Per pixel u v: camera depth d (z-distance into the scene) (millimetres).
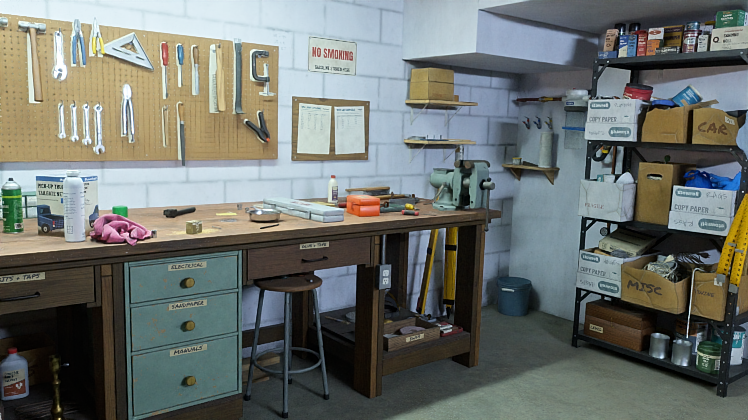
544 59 3821
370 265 2958
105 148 2879
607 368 3561
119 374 2281
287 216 2898
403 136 4024
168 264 2344
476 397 3121
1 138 2617
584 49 4062
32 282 2061
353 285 3924
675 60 3590
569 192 4394
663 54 3345
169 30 3015
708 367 3286
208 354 2493
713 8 3188
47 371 2644
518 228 4770
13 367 2459
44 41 2670
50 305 2105
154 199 3075
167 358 2389
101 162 2899
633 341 3614
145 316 2314
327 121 3632
